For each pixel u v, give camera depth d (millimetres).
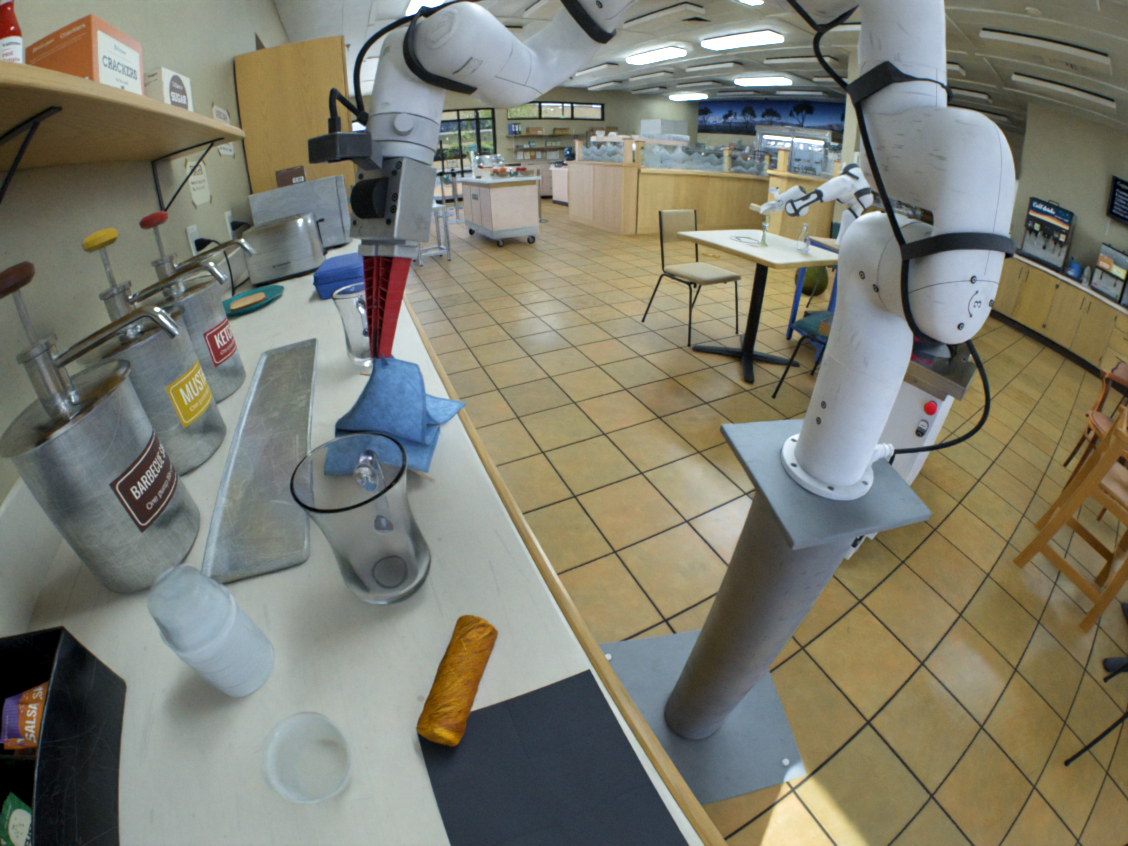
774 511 449
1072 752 527
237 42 1394
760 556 549
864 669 1019
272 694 254
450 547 380
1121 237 2117
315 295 1068
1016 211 3422
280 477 453
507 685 275
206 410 479
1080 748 519
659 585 1357
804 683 1023
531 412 2215
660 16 3566
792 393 2324
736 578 614
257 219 1432
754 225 6949
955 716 812
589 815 200
